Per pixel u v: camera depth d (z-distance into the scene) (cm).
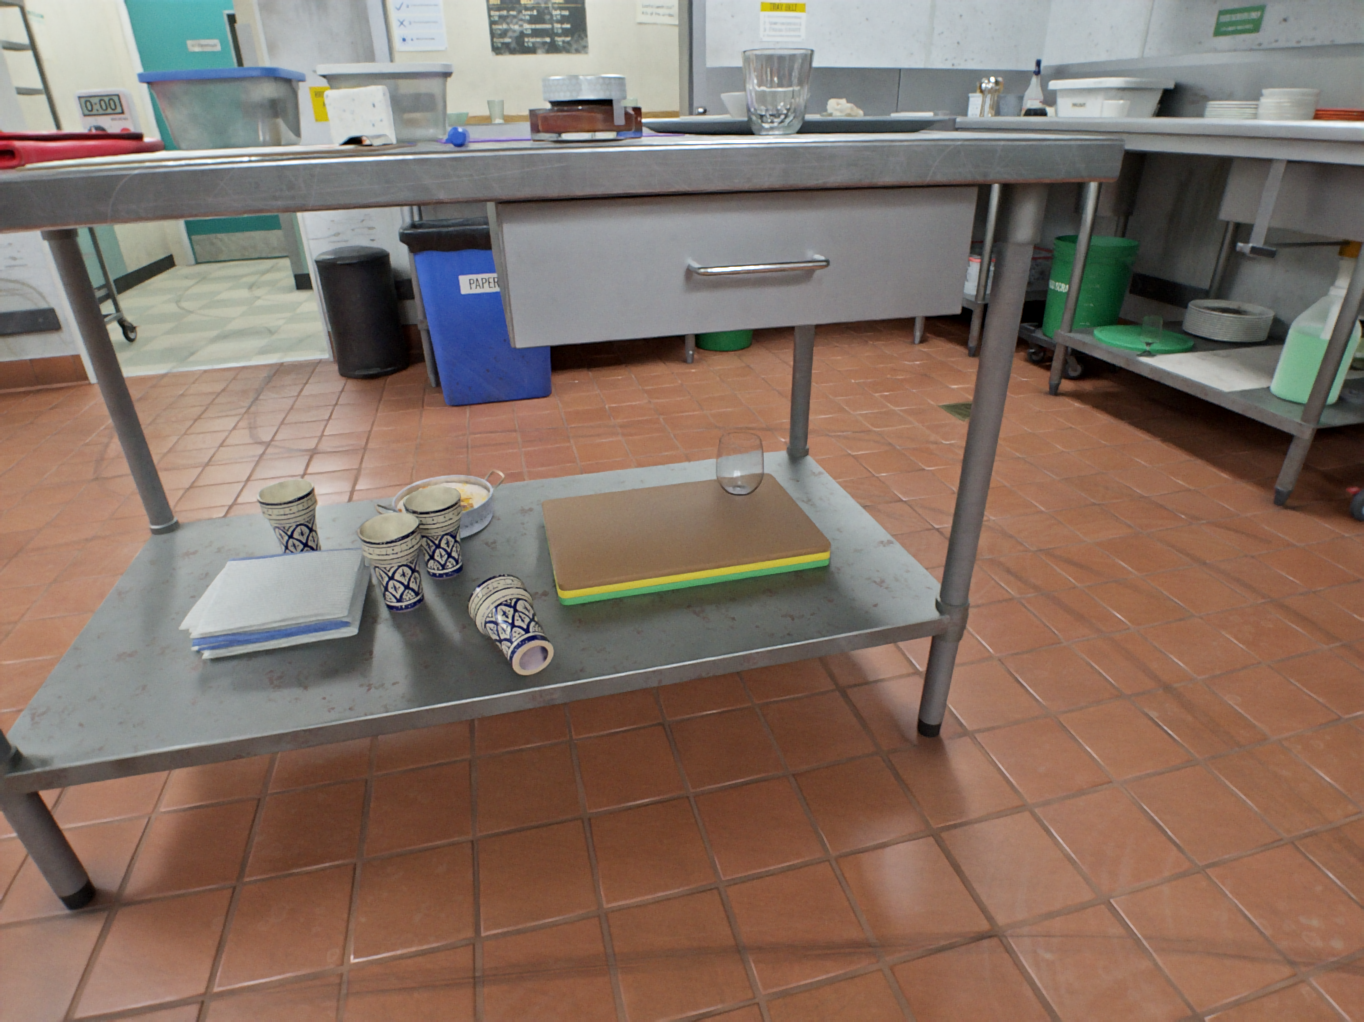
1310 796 111.2
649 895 100.2
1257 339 248.0
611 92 73.8
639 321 80.1
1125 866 102.1
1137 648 144.4
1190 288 289.2
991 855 104.5
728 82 319.9
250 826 110.5
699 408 268.1
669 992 88.6
